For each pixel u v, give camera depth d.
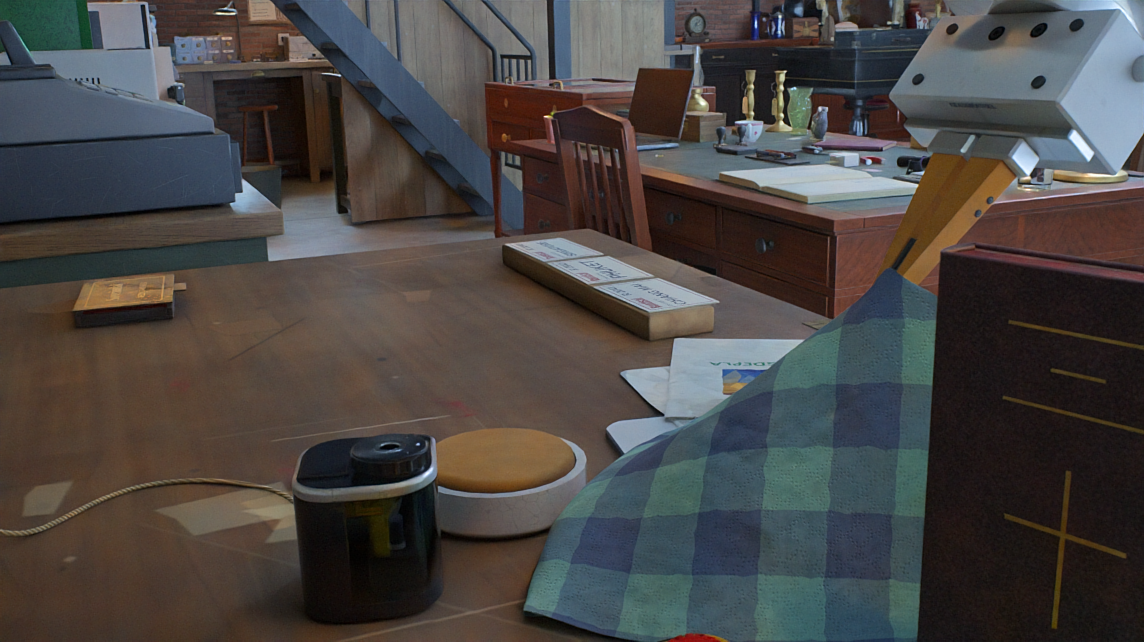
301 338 0.920
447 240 6.211
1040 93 0.471
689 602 0.461
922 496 0.470
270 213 1.570
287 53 8.710
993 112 0.500
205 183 1.597
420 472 0.476
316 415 0.736
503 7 6.822
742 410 0.499
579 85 4.635
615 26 7.139
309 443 0.686
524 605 0.475
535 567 0.520
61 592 0.509
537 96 4.507
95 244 1.488
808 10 10.294
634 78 7.272
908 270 0.503
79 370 0.848
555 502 0.552
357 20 5.799
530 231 3.741
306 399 0.768
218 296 1.074
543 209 3.607
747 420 0.494
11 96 1.477
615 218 3.112
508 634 0.464
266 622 0.480
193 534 0.564
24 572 0.528
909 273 0.503
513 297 1.040
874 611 0.455
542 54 6.988
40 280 1.480
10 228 1.488
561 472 0.562
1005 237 2.358
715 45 9.755
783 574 0.459
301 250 6.035
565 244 1.162
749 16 10.516
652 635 0.455
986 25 0.525
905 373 0.480
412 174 6.831
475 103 6.888
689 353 0.841
